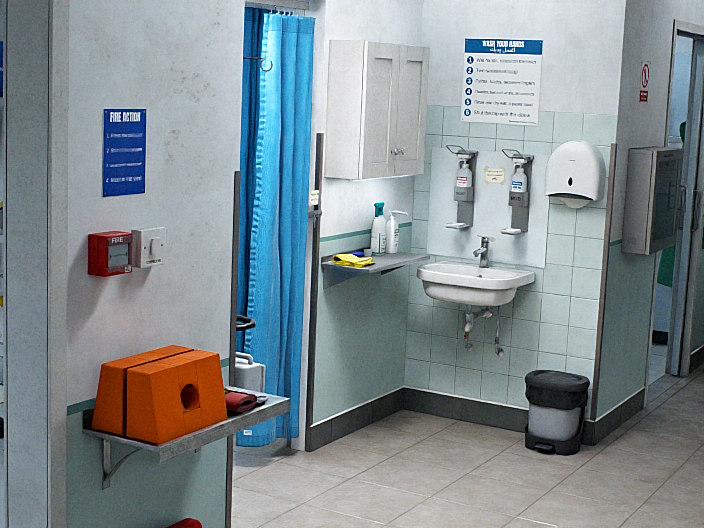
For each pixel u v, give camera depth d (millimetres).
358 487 5111
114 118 2554
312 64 5203
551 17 5717
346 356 5778
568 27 5680
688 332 7358
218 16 2836
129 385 2506
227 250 2978
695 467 5577
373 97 5327
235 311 3035
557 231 5825
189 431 2576
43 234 2429
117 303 2636
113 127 2554
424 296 6237
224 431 2668
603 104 5636
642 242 5842
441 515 4818
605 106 5632
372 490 5081
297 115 5200
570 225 5788
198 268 2882
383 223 5767
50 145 2390
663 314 8238
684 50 8552
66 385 2507
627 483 5309
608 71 5606
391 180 5976
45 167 2405
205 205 2877
